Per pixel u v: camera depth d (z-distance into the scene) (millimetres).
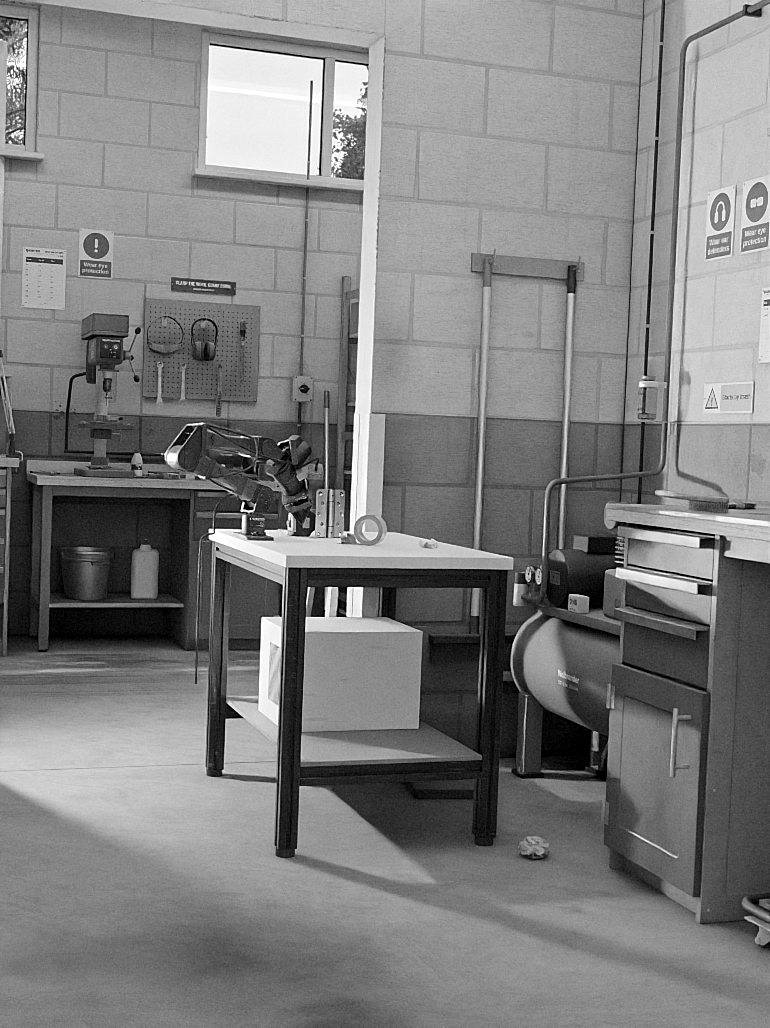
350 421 7525
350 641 3846
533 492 4658
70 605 6651
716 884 3097
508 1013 2559
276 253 7342
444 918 3062
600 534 4745
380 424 4466
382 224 4434
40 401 7002
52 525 7056
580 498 4713
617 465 4749
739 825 3109
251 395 7328
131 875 3276
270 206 7315
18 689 5581
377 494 4477
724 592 3059
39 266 6958
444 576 3561
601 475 4305
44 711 5161
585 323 4680
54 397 7022
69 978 2643
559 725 4739
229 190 7242
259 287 7322
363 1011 2542
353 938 2916
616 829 3412
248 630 6833
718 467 4193
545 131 4593
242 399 7314
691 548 3154
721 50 4227
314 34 4420
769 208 3964
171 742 4721
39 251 6953
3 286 6913
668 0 4527
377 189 4431
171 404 7211
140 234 7110
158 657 6529
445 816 3910
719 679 3068
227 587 4240
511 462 4624
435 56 4458
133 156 7076
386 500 4493
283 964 2756
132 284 7112
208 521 6758
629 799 3359
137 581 6901
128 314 7115
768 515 3101
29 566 7032
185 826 3707
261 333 7342
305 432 7448
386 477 4487
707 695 3063
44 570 6524
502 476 4616
